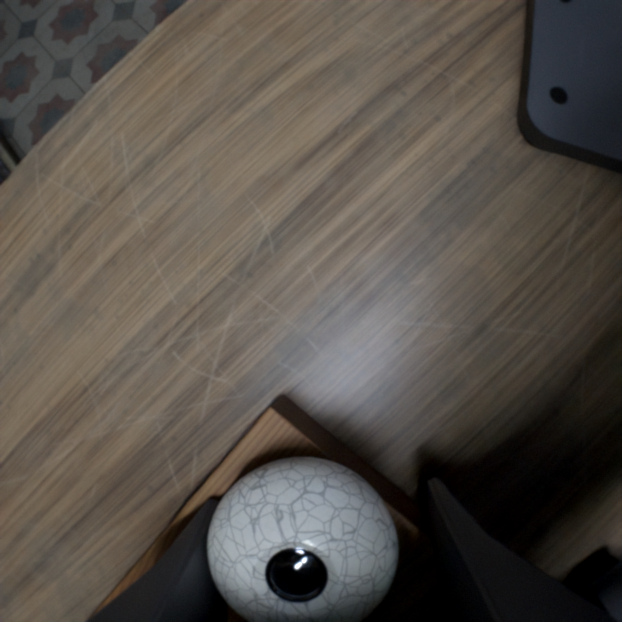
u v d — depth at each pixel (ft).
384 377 0.488
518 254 0.482
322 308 0.494
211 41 0.510
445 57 0.492
